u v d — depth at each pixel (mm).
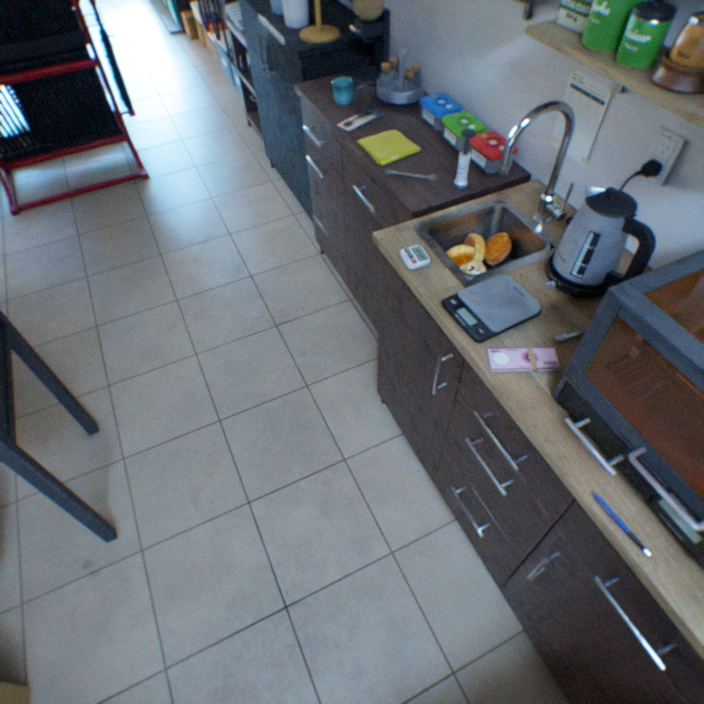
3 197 3159
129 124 3721
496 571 1545
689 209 1174
